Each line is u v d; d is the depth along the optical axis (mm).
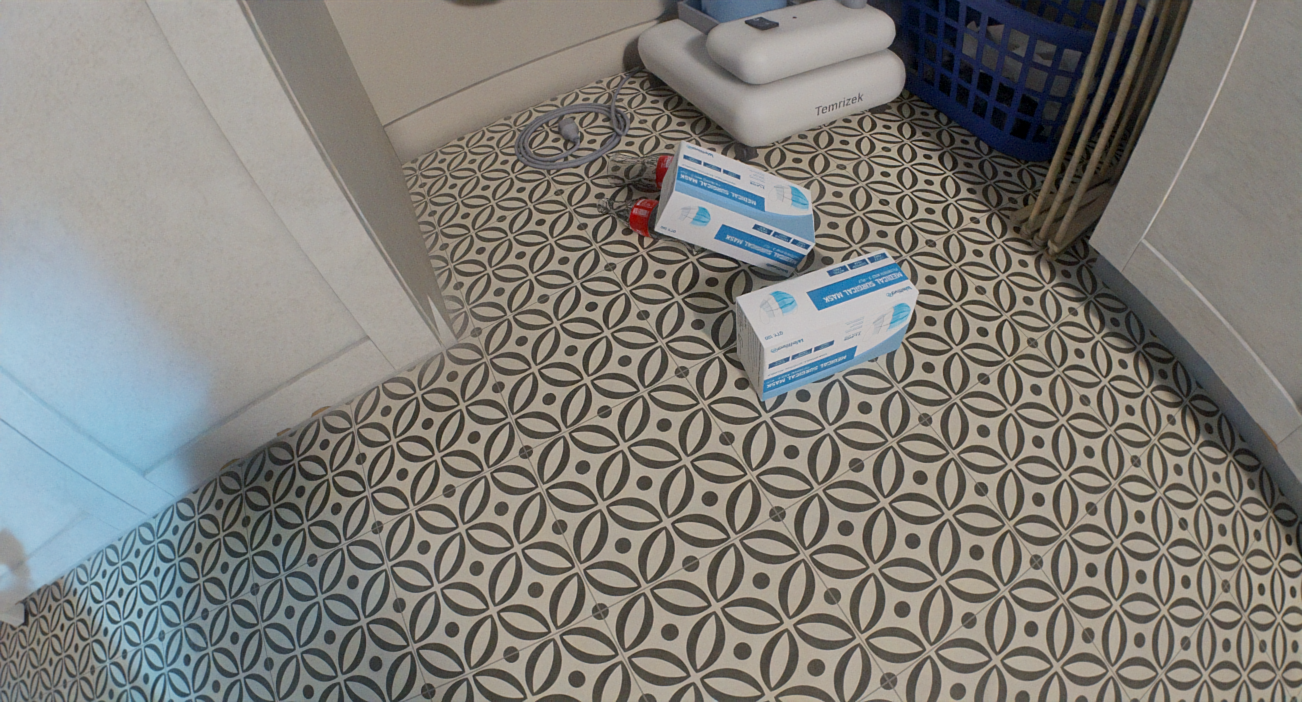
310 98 397
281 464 654
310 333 496
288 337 484
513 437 638
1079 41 569
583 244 795
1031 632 448
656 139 919
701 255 757
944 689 436
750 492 571
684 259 756
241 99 309
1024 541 498
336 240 436
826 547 530
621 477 597
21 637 513
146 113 275
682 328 694
